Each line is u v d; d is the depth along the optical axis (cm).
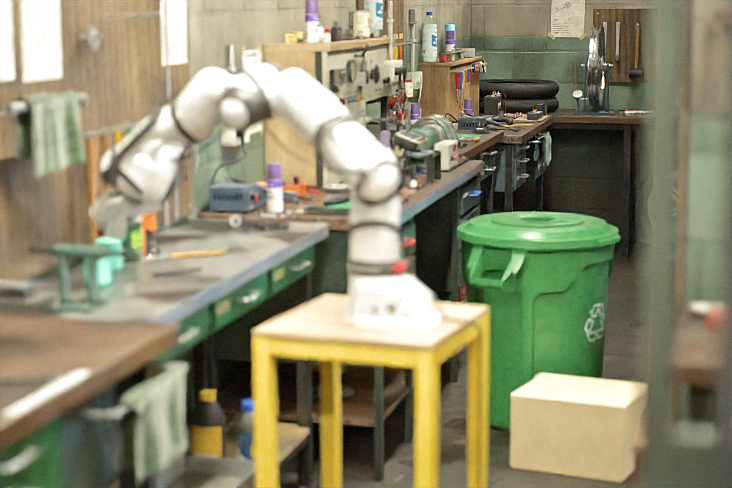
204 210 495.2
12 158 359.8
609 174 954.6
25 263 368.3
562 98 954.5
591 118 890.3
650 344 139.7
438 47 862.7
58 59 381.8
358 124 334.0
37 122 341.9
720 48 323.1
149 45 439.9
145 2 435.9
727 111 129.7
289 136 551.0
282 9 571.2
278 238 442.0
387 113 646.2
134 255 398.8
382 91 628.1
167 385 300.9
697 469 140.5
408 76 784.6
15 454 257.0
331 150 331.3
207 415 427.7
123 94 422.8
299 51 545.0
